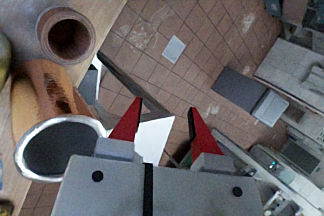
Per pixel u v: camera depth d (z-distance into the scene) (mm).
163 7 1433
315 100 2401
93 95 1200
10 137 380
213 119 3030
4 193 438
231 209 102
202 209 98
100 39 391
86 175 96
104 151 113
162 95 1980
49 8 264
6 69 283
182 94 2179
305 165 9989
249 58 2668
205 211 98
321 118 5038
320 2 1562
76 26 319
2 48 264
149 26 1455
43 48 249
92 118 240
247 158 2790
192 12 1625
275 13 2102
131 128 133
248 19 2160
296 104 5537
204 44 1944
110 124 599
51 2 301
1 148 378
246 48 2474
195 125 153
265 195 2522
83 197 88
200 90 2359
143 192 97
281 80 2733
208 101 2622
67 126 336
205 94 2476
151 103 791
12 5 267
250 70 2887
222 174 117
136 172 104
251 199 108
